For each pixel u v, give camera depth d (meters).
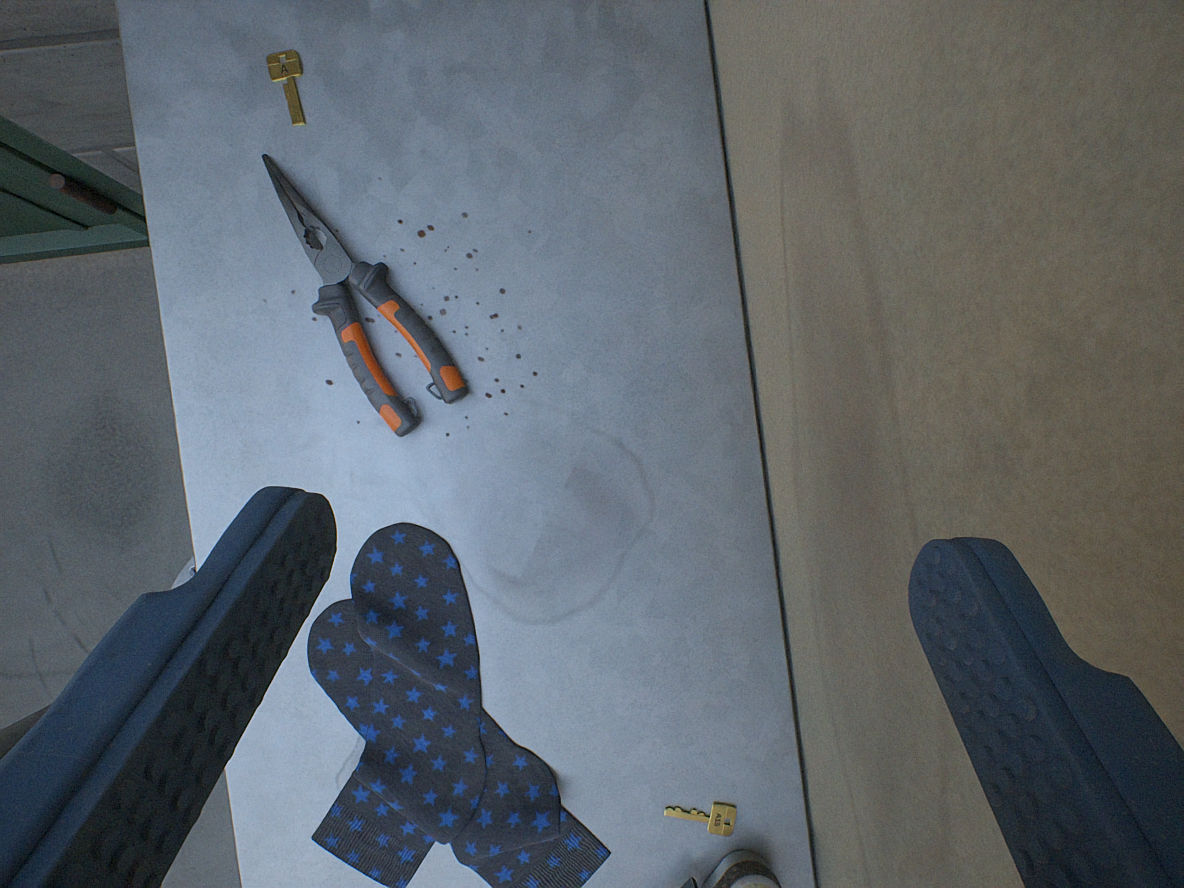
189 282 0.464
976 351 0.230
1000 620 0.089
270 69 0.461
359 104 0.466
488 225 0.470
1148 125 0.156
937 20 0.228
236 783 0.470
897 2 0.250
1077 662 0.082
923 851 0.319
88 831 0.065
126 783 0.069
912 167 0.254
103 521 1.198
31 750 0.070
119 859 0.069
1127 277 0.167
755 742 0.482
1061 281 0.189
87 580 1.198
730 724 0.481
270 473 0.468
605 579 0.477
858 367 0.321
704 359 0.477
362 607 0.454
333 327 0.452
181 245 0.463
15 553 1.193
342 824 0.470
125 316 1.194
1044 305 0.196
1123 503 0.177
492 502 0.473
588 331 0.474
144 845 0.073
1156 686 0.175
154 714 0.074
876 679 0.347
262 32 0.463
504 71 0.469
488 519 0.473
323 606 0.470
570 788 0.478
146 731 0.073
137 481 1.199
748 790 0.482
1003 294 0.213
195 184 0.463
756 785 0.482
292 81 0.462
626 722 0.479
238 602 0.089
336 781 0.472
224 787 1.211
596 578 0.476
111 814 0.068
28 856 0.062
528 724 0.476
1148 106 0.156
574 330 0.473
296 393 0.467
